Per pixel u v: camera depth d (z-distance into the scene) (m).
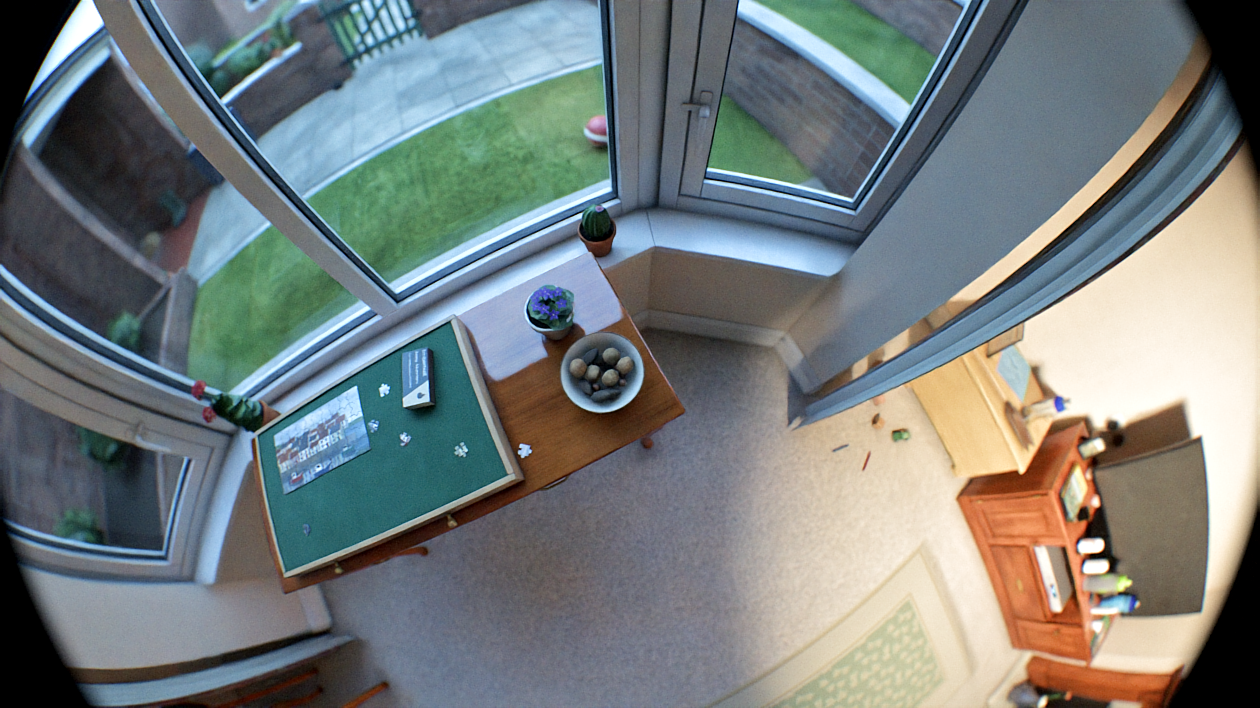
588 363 0.711
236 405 0.652
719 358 1.506
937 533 1.172
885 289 0.839
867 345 0.992
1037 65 0.251
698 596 1.158
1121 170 0.409
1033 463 0.917
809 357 1.320
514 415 0.710
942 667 0.903
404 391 0.650
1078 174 0.275
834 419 1.395
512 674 1.031
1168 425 0.363
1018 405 0.961
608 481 1.330
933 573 1.103
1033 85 0.278
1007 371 1.015
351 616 1.071
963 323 0.589
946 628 0.983
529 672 1.038
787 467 1.331
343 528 0.565
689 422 1.410
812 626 1.080
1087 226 0.304
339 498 0.588
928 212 0.619
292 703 0.681
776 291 1.154
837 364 1.172
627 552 1.229
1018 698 0.612
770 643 1.068
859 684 0.944
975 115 0.412
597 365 0.721
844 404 1.031
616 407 0.668
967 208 0.523
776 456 1.349
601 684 1.025
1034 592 0.763
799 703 0.943
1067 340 0.830
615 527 1.265
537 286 0.819
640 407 0.714
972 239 0.541
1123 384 0.586
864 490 1.276
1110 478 0.547
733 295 1.231
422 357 0.676
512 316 0.791
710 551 1.223
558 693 1.006
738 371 1.484
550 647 1.083
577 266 0.837
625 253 0.991
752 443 1.372
